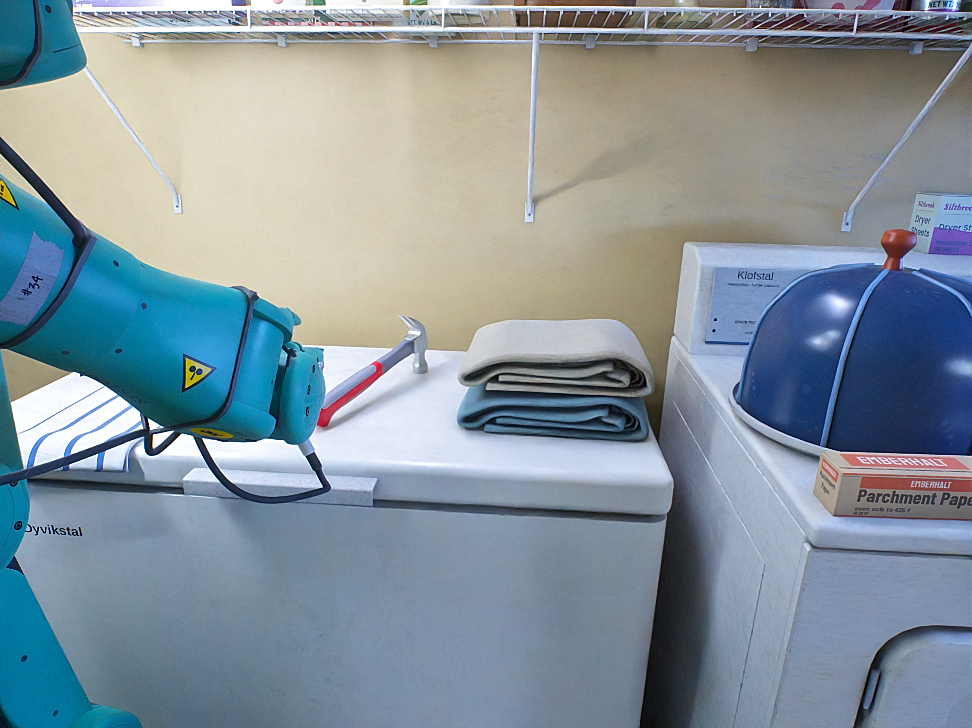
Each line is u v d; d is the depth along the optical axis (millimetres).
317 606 956
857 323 717
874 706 677
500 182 1336
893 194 1282
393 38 1265
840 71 1221
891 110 1234
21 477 359
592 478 853
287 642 982
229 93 1322
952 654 641
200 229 1417
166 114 1345
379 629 960
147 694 1040
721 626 885
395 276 1416
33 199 327
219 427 438
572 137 1297
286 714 1029
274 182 1372
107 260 353
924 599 640
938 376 682
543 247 1371
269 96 1318
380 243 1395
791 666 677
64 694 763
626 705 969
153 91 1332
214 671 1012
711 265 1106
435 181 1345
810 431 755
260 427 452
